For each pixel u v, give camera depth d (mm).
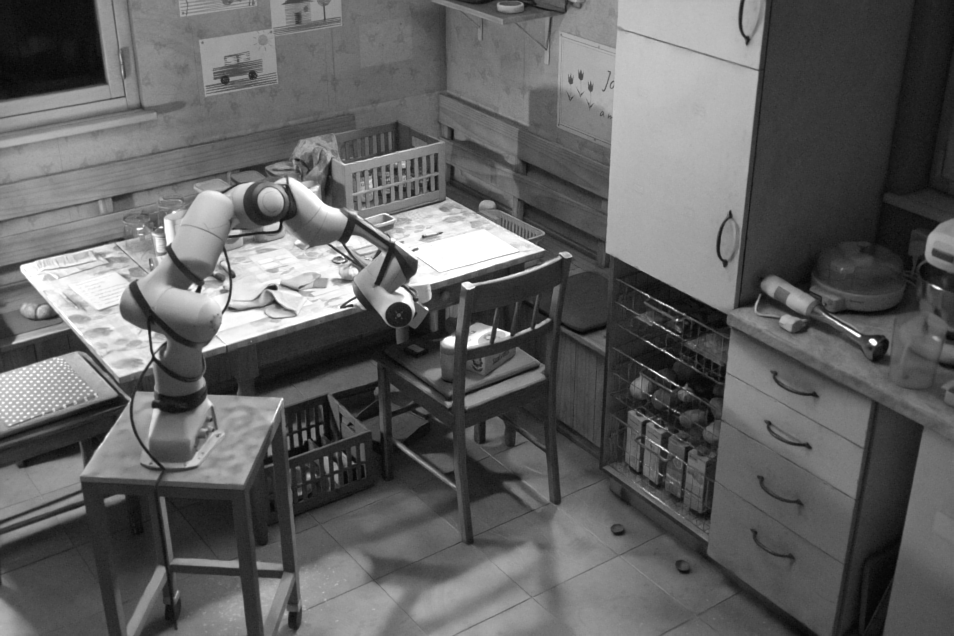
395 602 3468
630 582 3547
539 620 3399
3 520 3808
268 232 2903
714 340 3277
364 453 3894
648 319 3596
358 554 3660
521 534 3750
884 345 2901
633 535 3746
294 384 4570
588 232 4413
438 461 4109
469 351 3450
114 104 4264
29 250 4189
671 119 3150
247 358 3386
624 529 3774
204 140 4486
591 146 4361
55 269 3702
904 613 2927
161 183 4393
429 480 4011
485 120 4790
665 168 3220
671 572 3588
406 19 4804
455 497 3923
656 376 3525
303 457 3752
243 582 2847
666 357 3853
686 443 3493
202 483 2725
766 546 3277
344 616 3412
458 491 3650
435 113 5059
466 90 4929
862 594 3119
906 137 3248
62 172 4215
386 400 3864
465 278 3692
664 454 3706
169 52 4280
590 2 4156
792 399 3045
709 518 3630
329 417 4110
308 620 3397
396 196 4215
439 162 4132
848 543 3023
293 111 4660
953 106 3236
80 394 3555
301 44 4573
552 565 3616
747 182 2989
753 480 3248
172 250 2742
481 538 3731
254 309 3462
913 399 2735
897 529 3129
